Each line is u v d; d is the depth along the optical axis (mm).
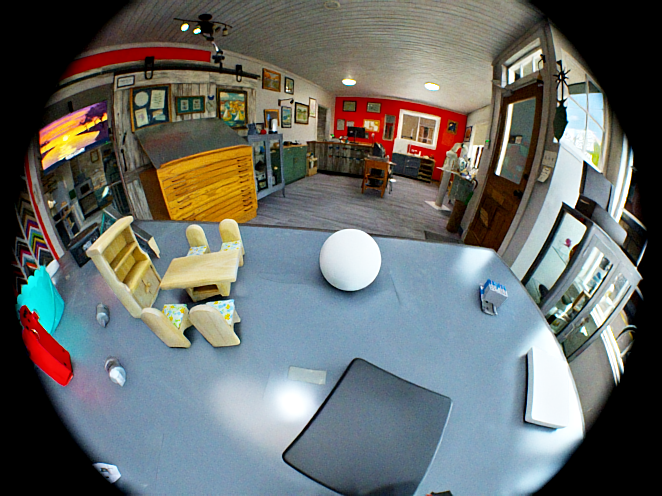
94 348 106
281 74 2734
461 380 160
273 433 120
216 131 1650
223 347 196
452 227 2347
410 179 5354
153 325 142
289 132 3827
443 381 164
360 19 986
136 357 140
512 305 252
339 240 256
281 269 332
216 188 1667
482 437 86
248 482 66
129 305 174
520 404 97
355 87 4067
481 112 2818
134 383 108
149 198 1343
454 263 369
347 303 275
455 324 236
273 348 206
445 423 109
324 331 233
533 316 217
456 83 2092
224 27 863
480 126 3095
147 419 80
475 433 95
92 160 2486
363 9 786
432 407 128
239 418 127
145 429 68
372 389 154
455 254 401
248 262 343
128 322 178
